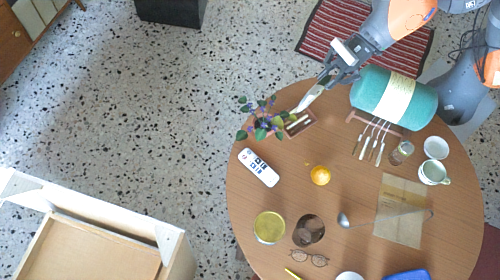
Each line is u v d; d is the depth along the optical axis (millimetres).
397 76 1470
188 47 2628
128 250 1685
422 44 2726
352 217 1456
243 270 2079
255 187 1484
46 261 1651
